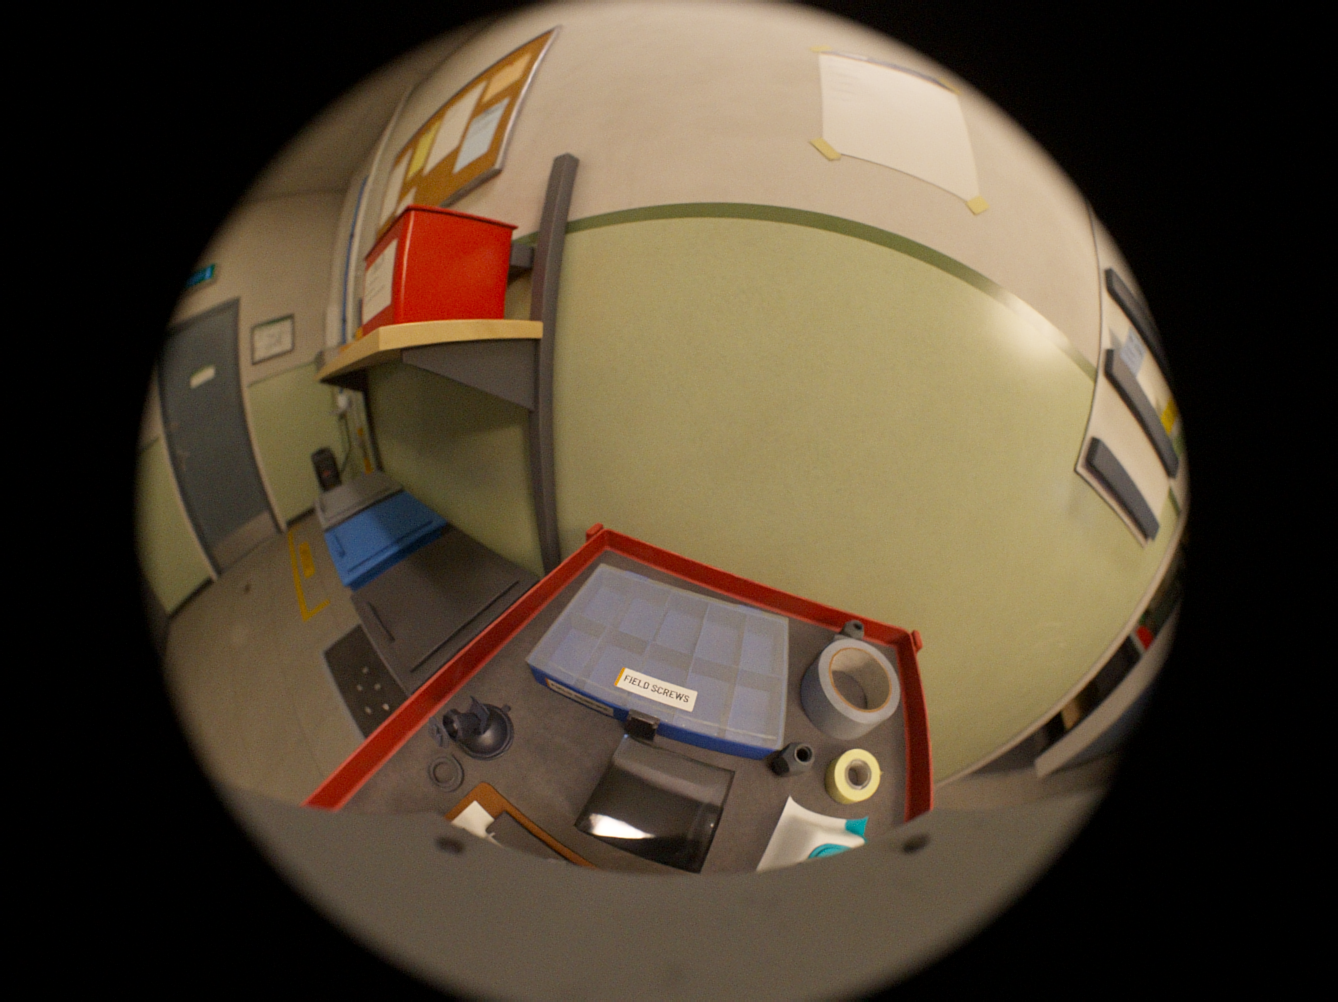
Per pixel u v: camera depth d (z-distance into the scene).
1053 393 0.118
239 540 0.657
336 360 0.266
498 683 0.240
